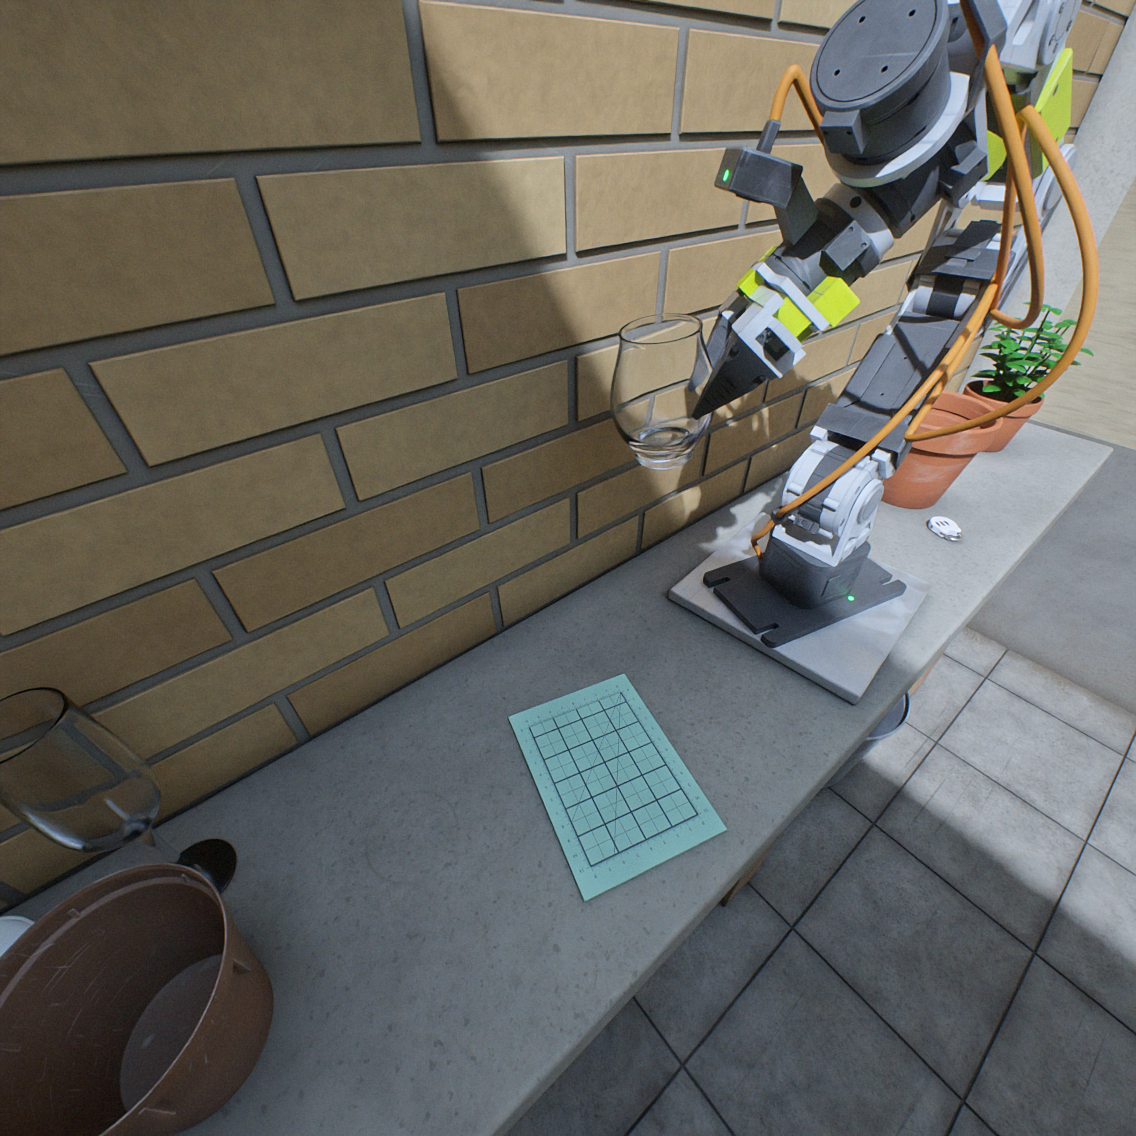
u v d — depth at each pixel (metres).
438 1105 0.315
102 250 0.260
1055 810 1.104
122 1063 0.328
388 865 0.422
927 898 0.986
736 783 0.469
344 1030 0.343
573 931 0.384
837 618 0.589
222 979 0.274
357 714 0.534
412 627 0.531
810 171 0.559
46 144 0.232
